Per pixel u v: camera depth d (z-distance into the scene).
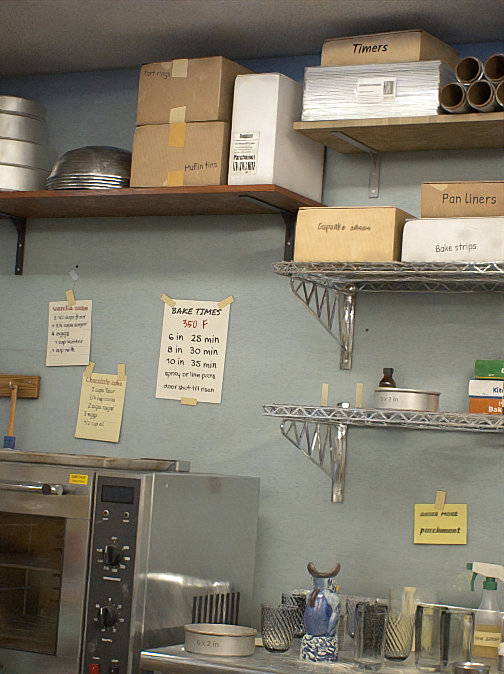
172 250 4.287
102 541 3.512
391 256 3.637
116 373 4.333
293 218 4.111
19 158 4.241
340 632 3.527
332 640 3.312
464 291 3.852
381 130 3.746
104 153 4.087
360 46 3.764
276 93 3.834
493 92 3.527
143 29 4.000
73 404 4.391
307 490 4.015
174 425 4.226
